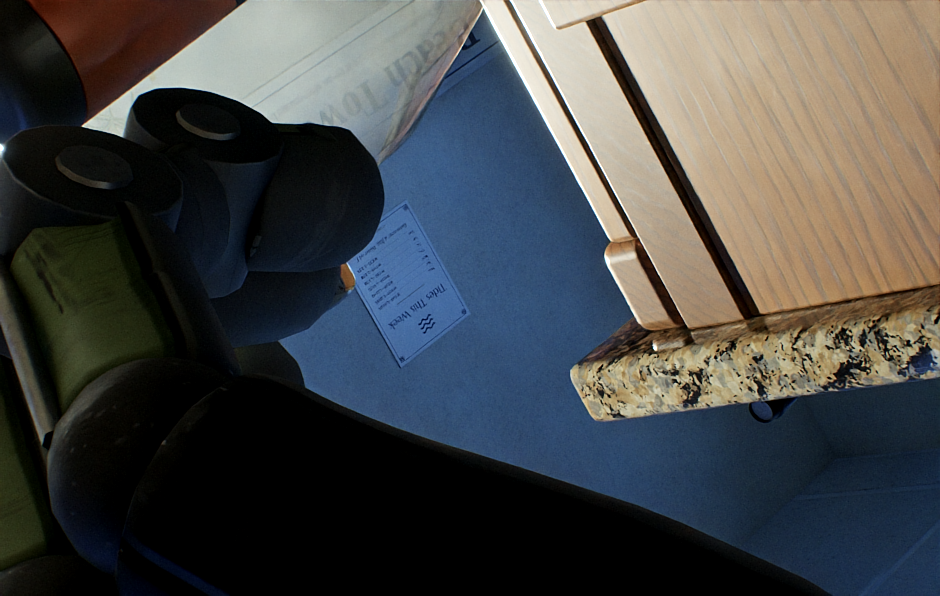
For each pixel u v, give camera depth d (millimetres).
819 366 1016
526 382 5416
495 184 5433
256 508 171
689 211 1054
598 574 166
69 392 184
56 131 208
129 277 193
